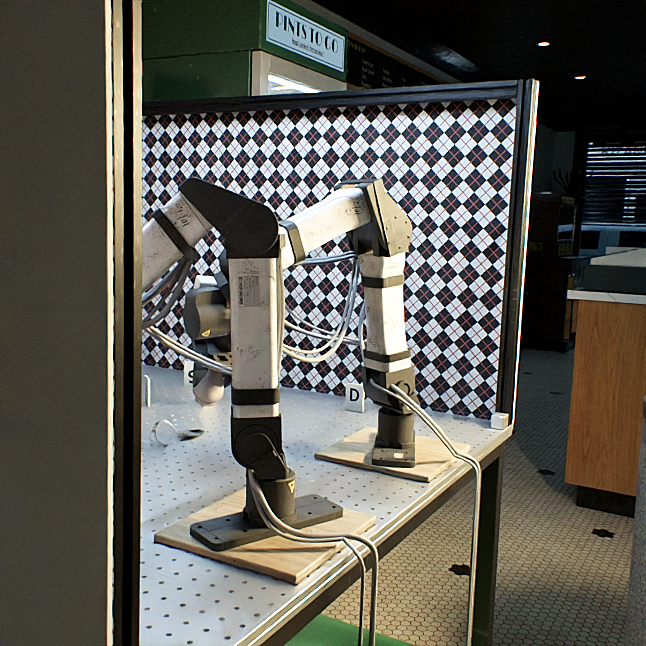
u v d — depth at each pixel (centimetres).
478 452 135.9
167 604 78.6
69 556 57.5
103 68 51.0
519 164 147.5
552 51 515.9
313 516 97.7
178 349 103.4
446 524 298.1
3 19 55.1
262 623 75.6
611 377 309.4
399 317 125.3
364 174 166.3
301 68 272.6
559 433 437.7
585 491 321.1
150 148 195.1
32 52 54.0
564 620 229.1
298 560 87.2
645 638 165.0
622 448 310.2
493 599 159.2
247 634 73.5
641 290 303.4
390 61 464.5
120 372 54.8
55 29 52.7
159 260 89.0
